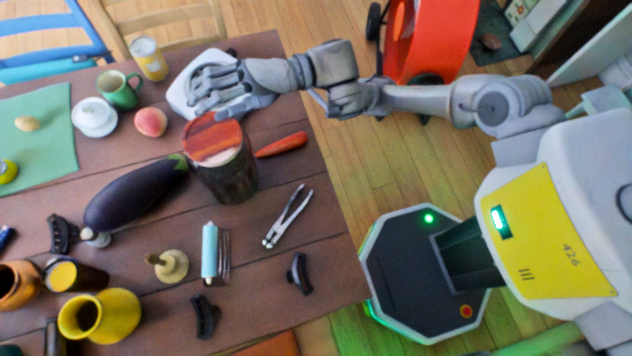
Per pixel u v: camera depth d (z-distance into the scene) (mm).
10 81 1148
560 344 1353
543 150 557
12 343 789
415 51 1388
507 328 1586
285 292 865
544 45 2042
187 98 977
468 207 1777
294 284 873
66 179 928
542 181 557
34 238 871
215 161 692
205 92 548
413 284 1374
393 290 1361
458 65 1425
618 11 1774
